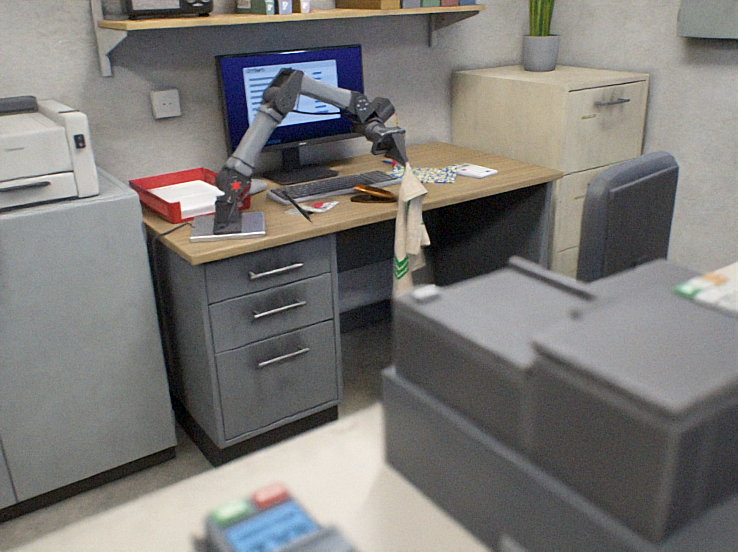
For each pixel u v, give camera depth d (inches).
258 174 101.08
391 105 84.78
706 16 96.04
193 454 89.52
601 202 64.85
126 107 89.16
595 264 67.00
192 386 84.59
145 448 84.90
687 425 16.88
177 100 91.32
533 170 99.31
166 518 25.59
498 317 24.25
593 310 21.72
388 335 118.35
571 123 101.32
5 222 68.75
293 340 82.70
